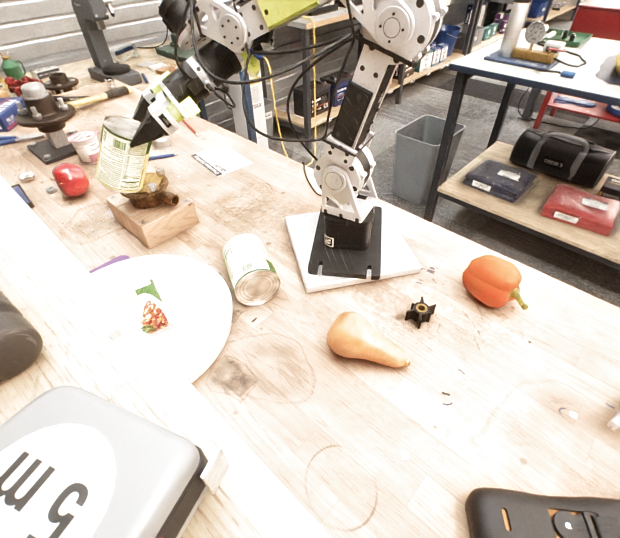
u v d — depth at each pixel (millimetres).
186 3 570
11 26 1930
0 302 187
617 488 429
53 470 118
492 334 585
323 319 612
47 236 266
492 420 488
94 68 1810
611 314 609
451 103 1720
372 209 672
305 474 445
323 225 748
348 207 659
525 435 474
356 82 502
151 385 181
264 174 950
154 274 681
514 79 1462
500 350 564
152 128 565
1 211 290
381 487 434
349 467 450
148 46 2263
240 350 572
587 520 375
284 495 146
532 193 1945
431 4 420
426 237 759
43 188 921
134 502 112
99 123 1199
